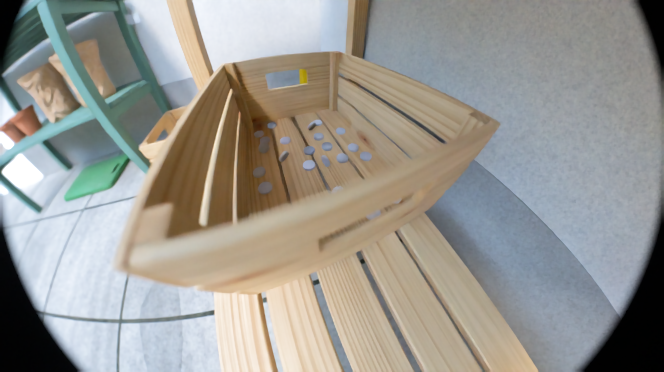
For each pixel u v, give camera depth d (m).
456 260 0.182
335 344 0.228
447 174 0.131
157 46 0.499
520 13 0.120
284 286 0.166
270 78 0.813
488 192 0.219
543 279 0.125
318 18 0.708
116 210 0.387
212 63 0.652
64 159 0.445
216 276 0.069
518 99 0.157
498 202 0.204
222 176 0.173
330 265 0.189
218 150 0.182
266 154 0.334
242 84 0.348
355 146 0.352
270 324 0.251
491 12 0.152
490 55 0.175
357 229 0.132
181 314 0.229
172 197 0.081
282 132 0.398
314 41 0.776
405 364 0.100
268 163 0.314
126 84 0.483
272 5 0.601
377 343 0.120
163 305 0.231
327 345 0.120
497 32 0.155
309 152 0.334
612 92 0.056
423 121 0.211
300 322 0.137
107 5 0.259
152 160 0.449
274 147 0.370
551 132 0.126
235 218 0.177
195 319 0.229
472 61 0.203
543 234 0.136
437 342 0.112
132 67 0.487
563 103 0.107
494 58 0.172
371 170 0.305
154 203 0.064
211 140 0.167
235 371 0.089
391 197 0.092
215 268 0.062
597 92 0.070
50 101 0.213
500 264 0.197
